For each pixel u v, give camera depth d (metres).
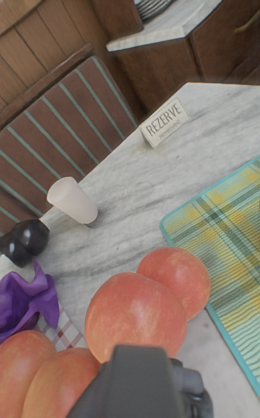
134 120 1.040
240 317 0.234
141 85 0.977
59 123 0.881
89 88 0.890
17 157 0.848
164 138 0.506
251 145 0.378
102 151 1.015
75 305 0.348
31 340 0.270
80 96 0.884
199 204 0.350
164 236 0.349
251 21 0.657
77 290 0.365
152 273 0.227
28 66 0.812
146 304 0.156
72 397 0.197
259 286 0.244
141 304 0.156
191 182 0.391
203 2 0.593
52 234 0.490
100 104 0.936
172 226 0.348
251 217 0.298
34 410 0.198
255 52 0.772
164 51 0.716
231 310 0.243
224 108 0.476
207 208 0.339
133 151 0.541
